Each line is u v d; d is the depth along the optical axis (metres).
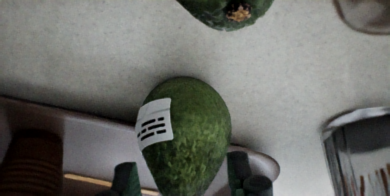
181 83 0.317
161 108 0.304
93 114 0.382
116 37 0.308
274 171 0.437
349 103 0.376
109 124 0.364
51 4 0.283
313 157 0.456
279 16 0.292
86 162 0.456
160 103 0.307
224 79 0.348
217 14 0.157
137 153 0.441
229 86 0.355
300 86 0.356
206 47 0.317
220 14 0.157
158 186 0.304
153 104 0.310
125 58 0.327
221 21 0.160
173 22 0.296
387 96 0.367
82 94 0.364
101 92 0.362
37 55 0.324
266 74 0.343
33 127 0.399
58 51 0.320
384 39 0.311
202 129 0.299
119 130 0.404
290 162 0.465
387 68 0.337
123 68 0.336
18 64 0.332
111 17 0.292
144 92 0.362
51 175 0.381
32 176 0.370
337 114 0.390
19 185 0.362
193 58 0.327
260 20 0.295
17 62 0.330
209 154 0.299
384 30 0.304
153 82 0.351
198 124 0.299
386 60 0.330
